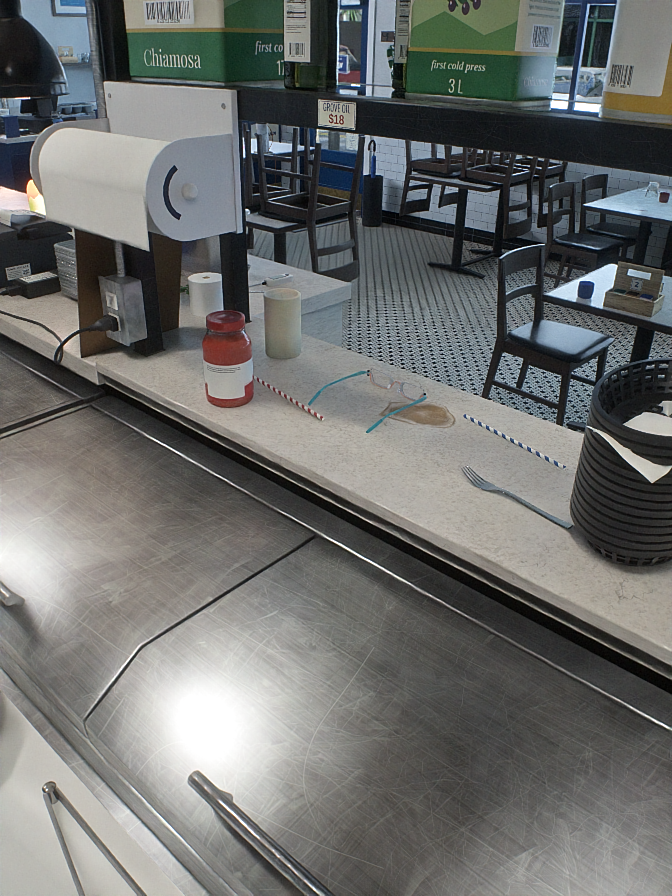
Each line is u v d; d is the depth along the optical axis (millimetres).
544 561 841
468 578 1047
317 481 1006
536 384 4015
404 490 967
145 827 773
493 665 820
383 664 819
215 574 949
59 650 870
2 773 809
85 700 818
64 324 1513
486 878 606
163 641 841
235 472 1167
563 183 5133
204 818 696
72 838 745
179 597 908
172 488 1124
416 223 7139
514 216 6407
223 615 882
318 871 635
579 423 3531
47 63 2005
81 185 1010
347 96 846
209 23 955
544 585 804
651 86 708
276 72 1036
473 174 5319
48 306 1611
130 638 845
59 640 878
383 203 7316
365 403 1192
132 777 755
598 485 778
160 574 946
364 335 4608
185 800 713
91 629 871
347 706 766
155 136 1078
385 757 711
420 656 830
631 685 795
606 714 761
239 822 637
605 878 606
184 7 974
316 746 721
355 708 763
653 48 693
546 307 5180
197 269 1811
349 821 650
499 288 3343
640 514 757
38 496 1096
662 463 724
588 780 691
